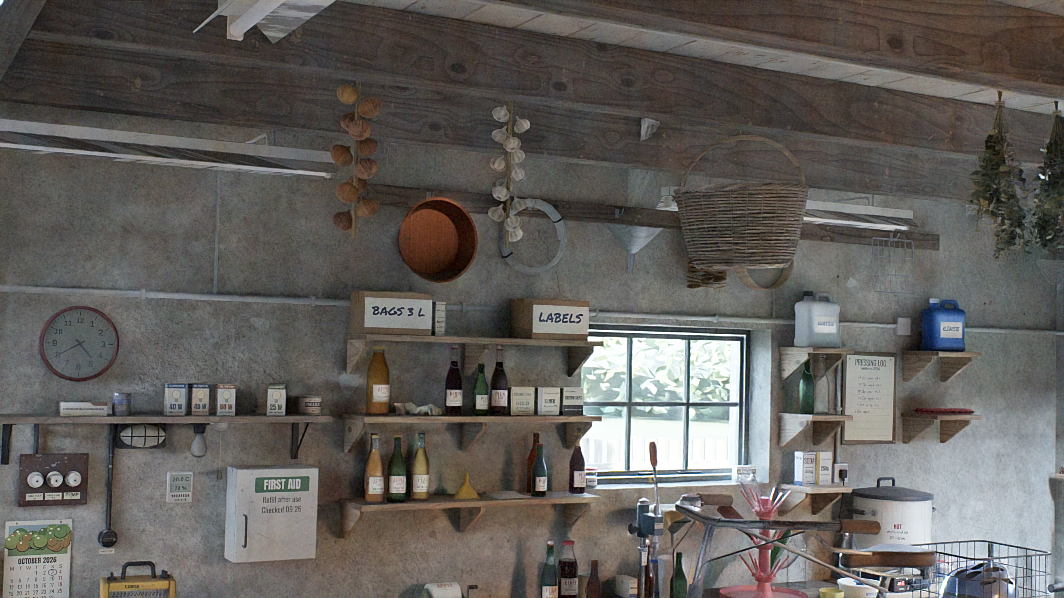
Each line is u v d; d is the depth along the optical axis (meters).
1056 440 6.626
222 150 3.935
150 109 3.794
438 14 3.284
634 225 5.347
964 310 6.340
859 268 6.018
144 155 3.779
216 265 4.549
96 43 2.928
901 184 5.226
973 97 4.146
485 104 4.325
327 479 4.747
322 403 4.744
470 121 4.297
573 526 5.244
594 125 4.530
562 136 4.466
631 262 5.225
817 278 5.894
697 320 5.566
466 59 3.329
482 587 5.040
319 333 4.745
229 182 4.598
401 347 4.901
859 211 5.168
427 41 3.278
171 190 4.499
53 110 4.317
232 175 4.604
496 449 5.084
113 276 4.398
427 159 4.971
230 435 4.578
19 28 2.809
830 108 3.917
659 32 2.640
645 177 5.294
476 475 5.039
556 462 5.213
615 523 5.341
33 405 4.265
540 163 5.211
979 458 6.365
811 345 5.635
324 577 4.732
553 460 5.207
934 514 6.210
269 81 3.969
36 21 2.827
